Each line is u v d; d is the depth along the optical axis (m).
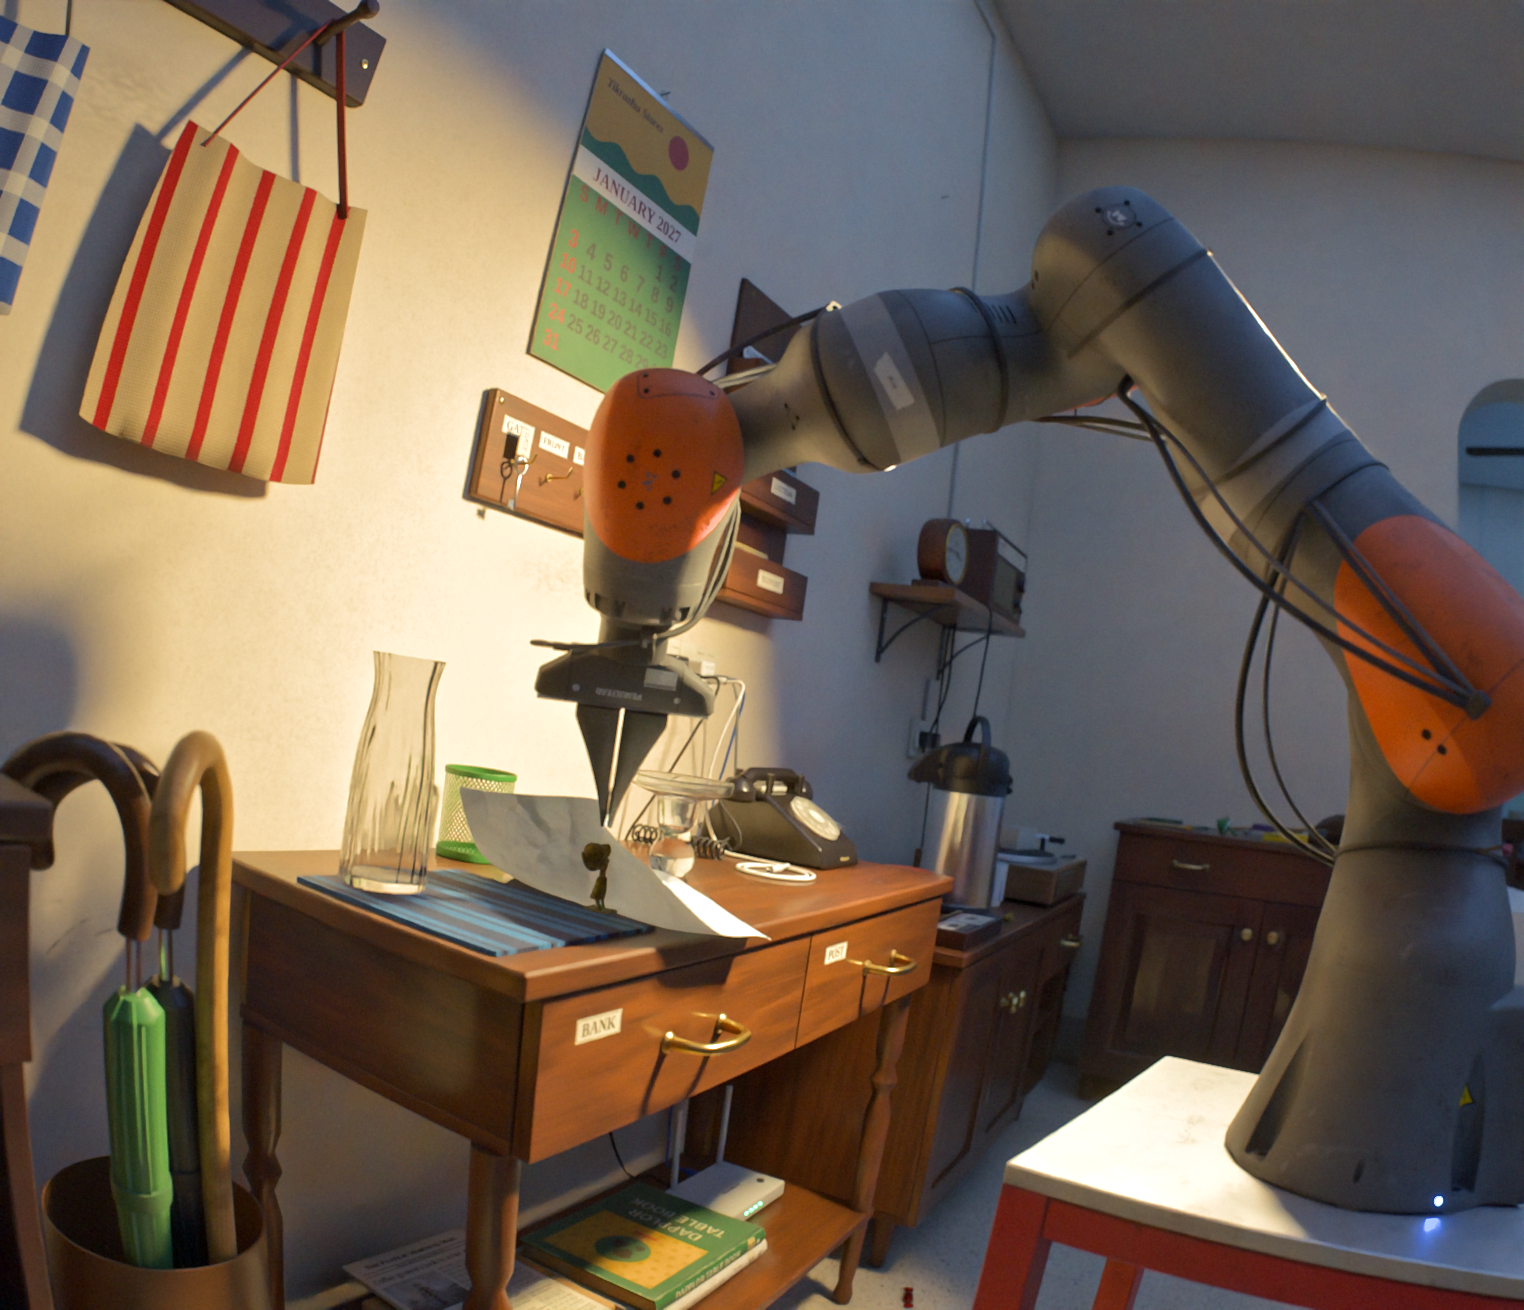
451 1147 1.237
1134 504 3.245
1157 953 2.698
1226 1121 0.768
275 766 0.974
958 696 2.887
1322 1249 0.526
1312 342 3.021
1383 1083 0.600
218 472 0.876
